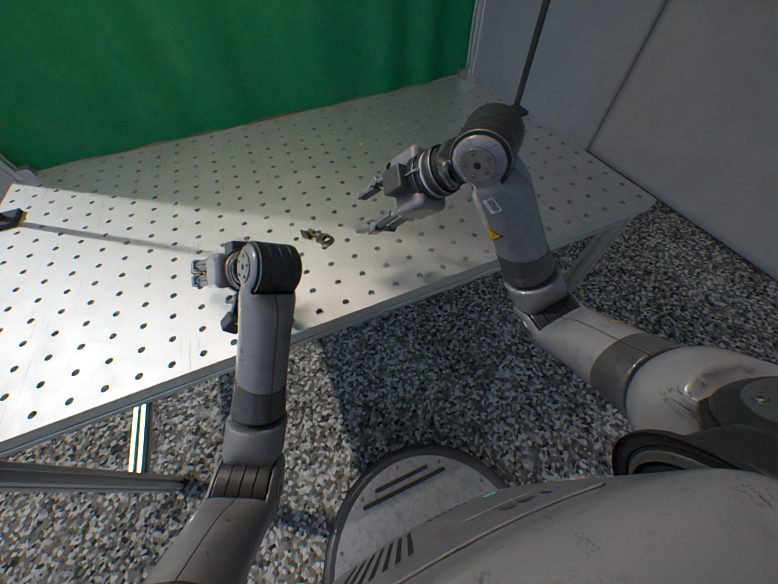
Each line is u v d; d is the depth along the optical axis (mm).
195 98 876
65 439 1116
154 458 1067
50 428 462
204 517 315
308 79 942
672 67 1485
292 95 964
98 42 727
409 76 1058
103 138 860
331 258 619
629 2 1365
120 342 527
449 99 1008
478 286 1436
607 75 1630
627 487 123
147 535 942
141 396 491
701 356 230
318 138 898
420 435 1073
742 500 104
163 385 489
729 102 1340
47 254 662
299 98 975
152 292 588
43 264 644
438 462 800
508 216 349
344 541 714
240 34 813
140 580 882
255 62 870
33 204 769
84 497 1008
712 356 226
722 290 1365
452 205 698
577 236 665
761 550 93
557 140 837
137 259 641
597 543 100
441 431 1078
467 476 779
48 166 861
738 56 1271
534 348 1243
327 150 858
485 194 335
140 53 762
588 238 1583
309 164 821
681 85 1475
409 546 188
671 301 1344
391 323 1340
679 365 233
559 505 131
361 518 738
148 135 905
